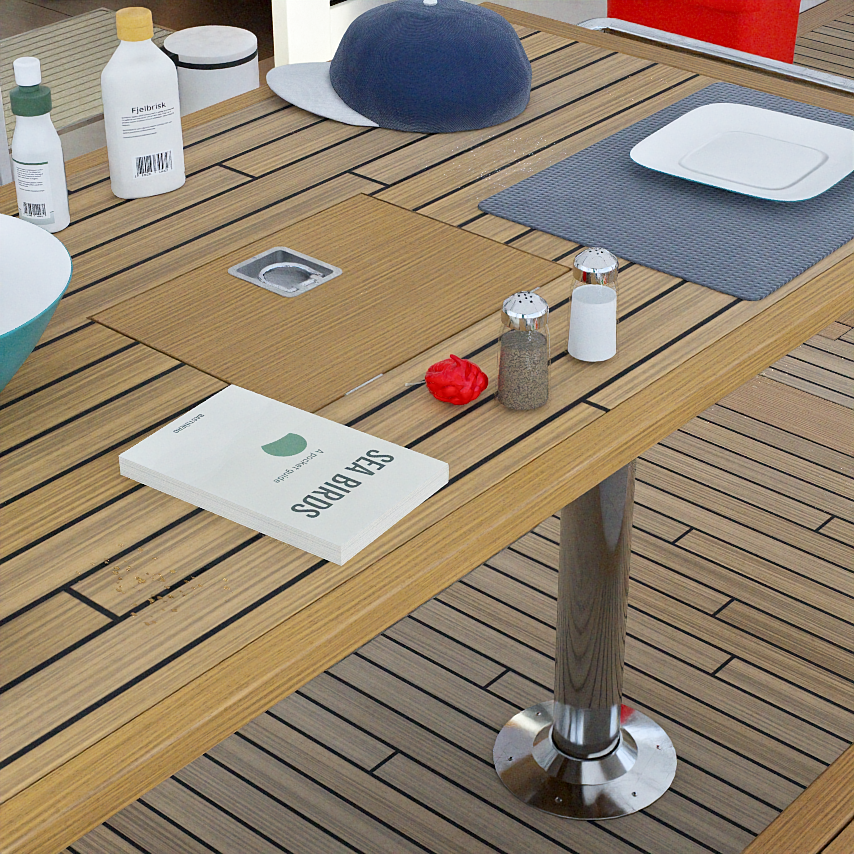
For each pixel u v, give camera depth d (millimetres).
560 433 1323
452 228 1616
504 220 1630
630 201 1656
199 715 1061
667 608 2381
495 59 1791
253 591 1163
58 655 1109
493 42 1795
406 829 2040
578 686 2041
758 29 3169
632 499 1939
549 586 2424
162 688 1082
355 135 1799
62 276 1338
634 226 1611
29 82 1549
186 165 1739
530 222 1619
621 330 1455
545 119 1831
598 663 2022
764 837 1400
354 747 2156
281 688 1105
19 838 977
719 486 2625
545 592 2412
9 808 996
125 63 1612
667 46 2045
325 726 2188
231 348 1433
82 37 4250
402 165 1735
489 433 1324
